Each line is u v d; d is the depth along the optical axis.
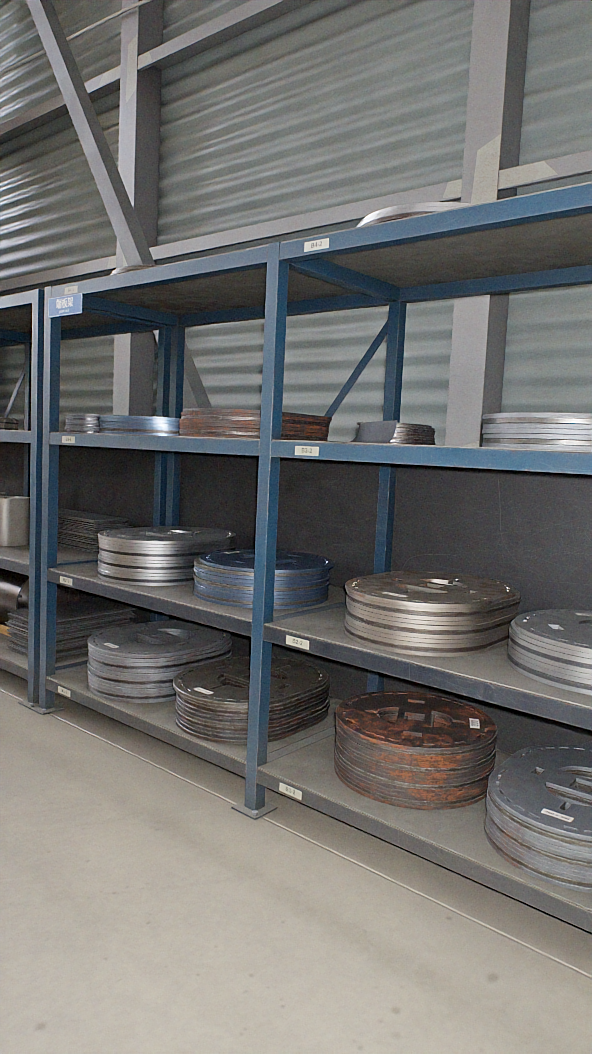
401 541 2.341
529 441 1.476
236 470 2.804
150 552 2.359
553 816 1.530
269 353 1.871
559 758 1.832
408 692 2.158
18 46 5.185
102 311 2.689
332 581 2.527
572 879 1.467
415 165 3.200
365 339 3.402
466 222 1.508
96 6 4.625
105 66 4.565
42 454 2.624
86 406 4.839
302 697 2.212
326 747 2.117
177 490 3.013
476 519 2.170
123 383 4.284
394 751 1.776
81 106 3.598
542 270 1.976
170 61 4.110
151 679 2.404
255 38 3.775
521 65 2.821
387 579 1.965
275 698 2.146
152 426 2.382
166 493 3.020
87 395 4.868
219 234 3.730
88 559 2.837
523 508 2.075
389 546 2.355
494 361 2.891
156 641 2.589
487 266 1.962
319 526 2.554
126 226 3.409
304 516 2.596
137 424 2.388
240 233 3.635
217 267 1.980
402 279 2.151
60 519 3.179
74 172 4.857
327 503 2.527
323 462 2.530
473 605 1.696
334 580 2.521
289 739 2.163
